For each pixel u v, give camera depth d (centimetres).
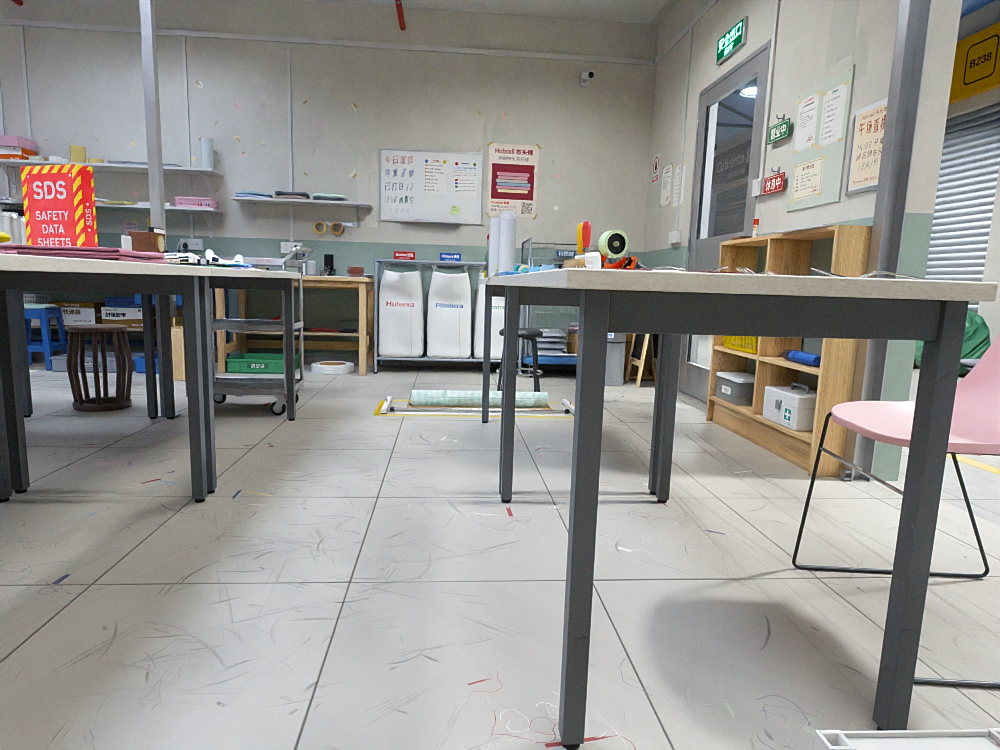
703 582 156.4
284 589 146.2
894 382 240.4
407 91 500.2
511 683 114.3
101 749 95.4
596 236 530.3
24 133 482.5
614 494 220.6
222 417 321.1
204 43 482.9
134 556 160.7
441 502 207.3
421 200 512.9
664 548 175.9
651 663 121.8
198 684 111.2
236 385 346.7
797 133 300.1
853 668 122.2
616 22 505.0
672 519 198.3
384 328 486.5
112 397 346.1
